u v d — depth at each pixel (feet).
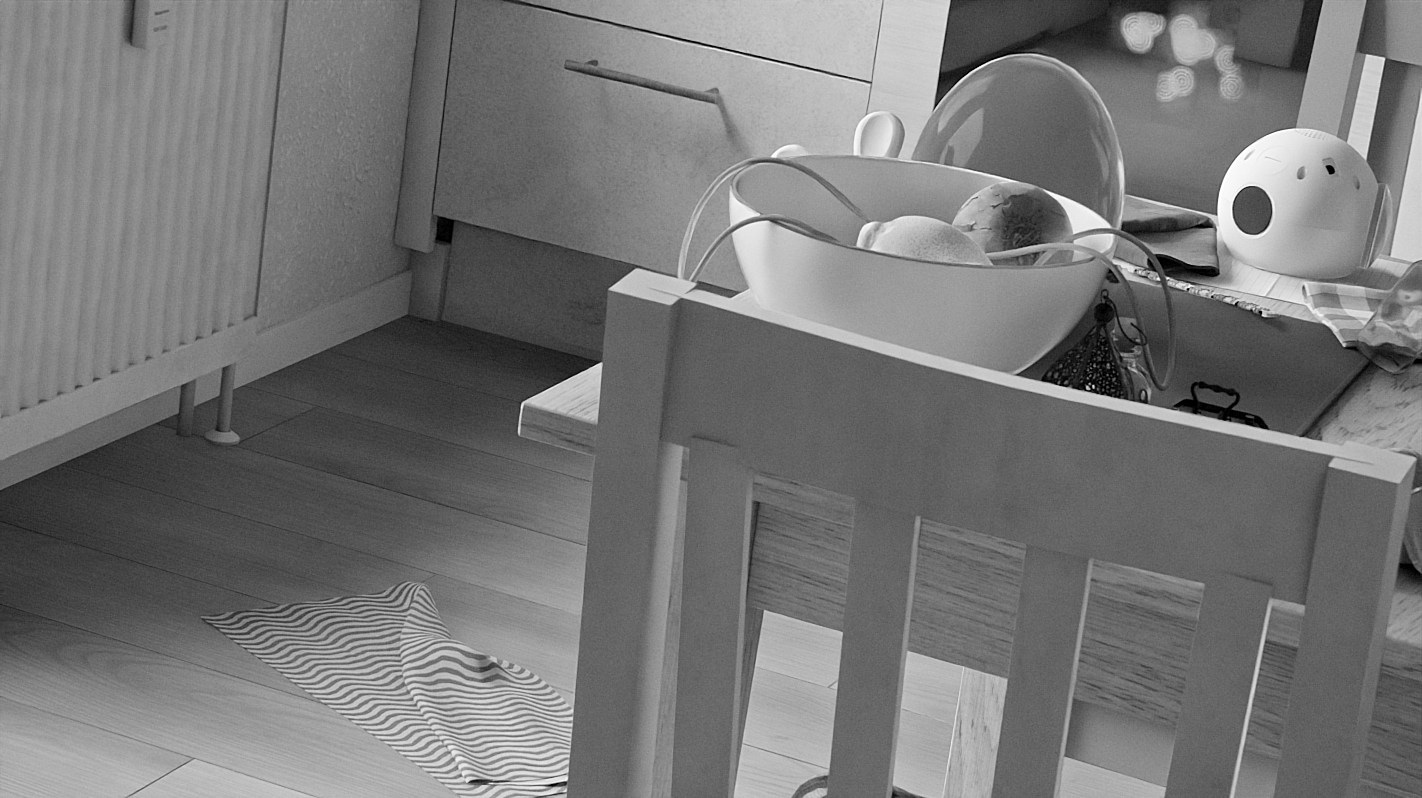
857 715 6.613
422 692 12.572
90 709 12.208
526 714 12.552
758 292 7.633
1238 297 9.065
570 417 7.631
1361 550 6.143
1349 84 10.344
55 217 13.011
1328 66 10.348
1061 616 6.392
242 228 14.164
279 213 15.351
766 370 6.466
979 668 7.664
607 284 16.168
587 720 6.831
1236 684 6.309
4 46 12.455
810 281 7.464
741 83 15.475
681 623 6.688
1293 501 6.187
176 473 14.326
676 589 7.837
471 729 12.413
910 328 7.439
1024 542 6.333
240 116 13.939
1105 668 7.553
